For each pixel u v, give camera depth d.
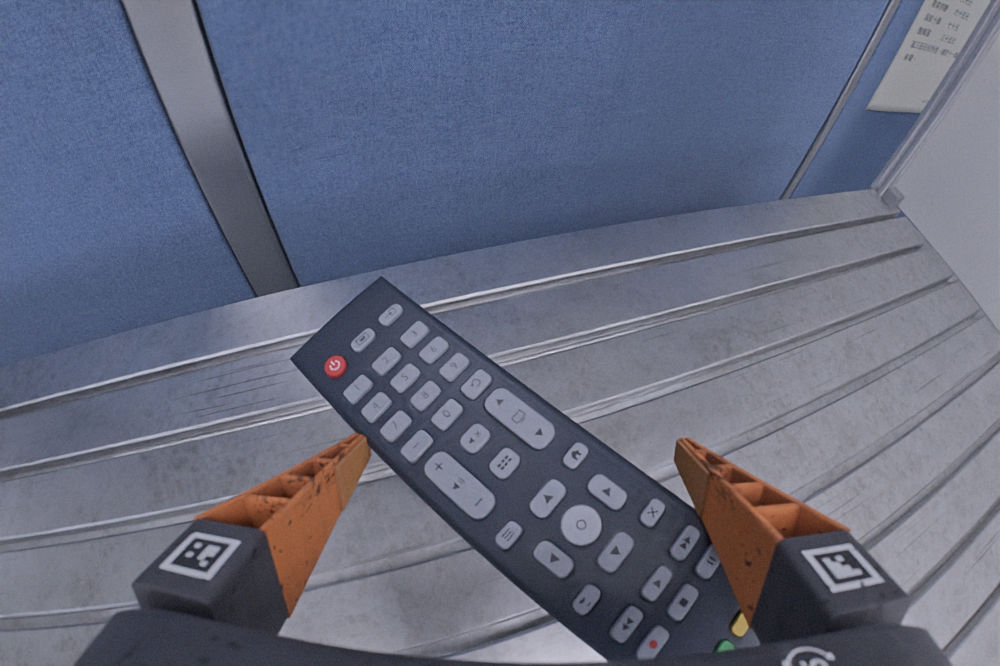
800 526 0.093
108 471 0.231
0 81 0.210
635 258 0.363
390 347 0.164
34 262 0.338
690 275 0.358
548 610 0.115
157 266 0.410
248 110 0.326
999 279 0.354
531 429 0.142
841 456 0.277
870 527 0.249
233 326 0.299
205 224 0.396
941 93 0.354
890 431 0.291
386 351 0.162
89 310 0.414
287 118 0.345
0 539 0.191
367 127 0.379
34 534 0.200
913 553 0.237
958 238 0.394
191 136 0.320
